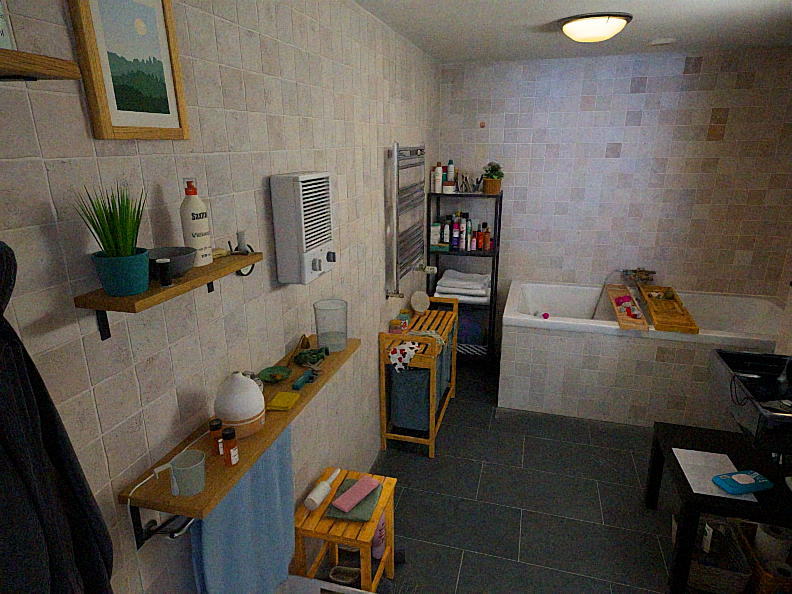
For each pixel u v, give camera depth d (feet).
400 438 9.559
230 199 4.431
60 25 2.834
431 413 9.209
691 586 6.840
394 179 8.586
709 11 7.554
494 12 7.355
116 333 3.342
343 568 6.877
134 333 3.490
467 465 9.276
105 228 3.004
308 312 6.140
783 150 11.066
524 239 13.034
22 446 2.297
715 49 10.844
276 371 5.179
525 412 11.061
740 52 10.768
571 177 12.308
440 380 10.448
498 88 12.162
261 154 4.858
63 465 2.712
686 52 11.005
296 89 5.441
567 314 12.916
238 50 4.393
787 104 10.821
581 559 7.247
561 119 11.998
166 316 3.776
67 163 2.918
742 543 7.135
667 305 11.228
